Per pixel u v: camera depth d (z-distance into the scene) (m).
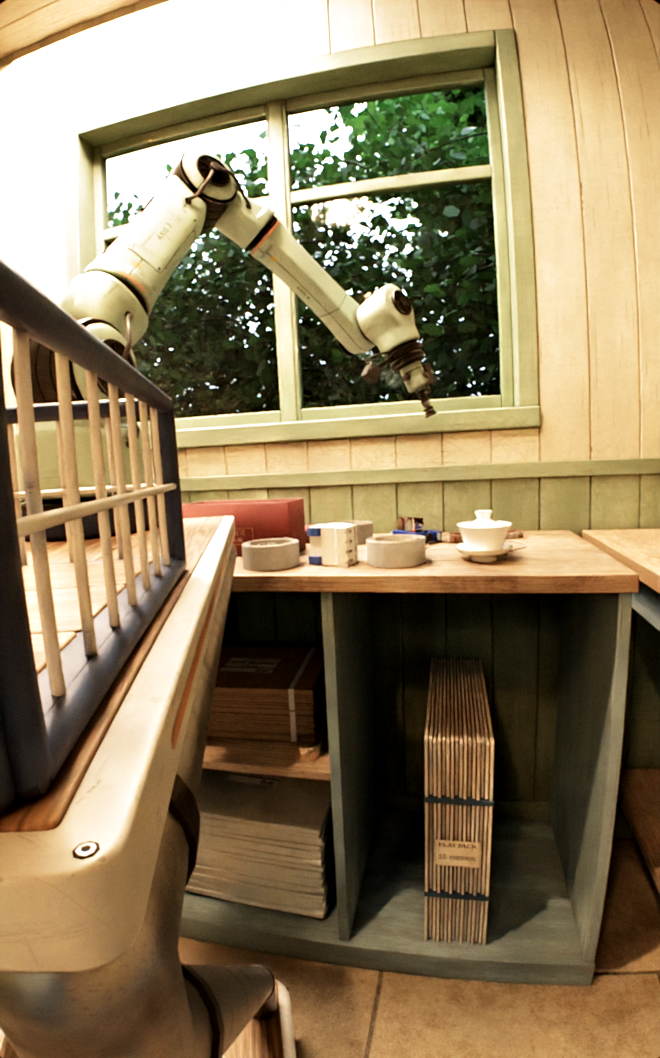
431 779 0.978
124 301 0.632
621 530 1.223
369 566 0.958
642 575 0.852
